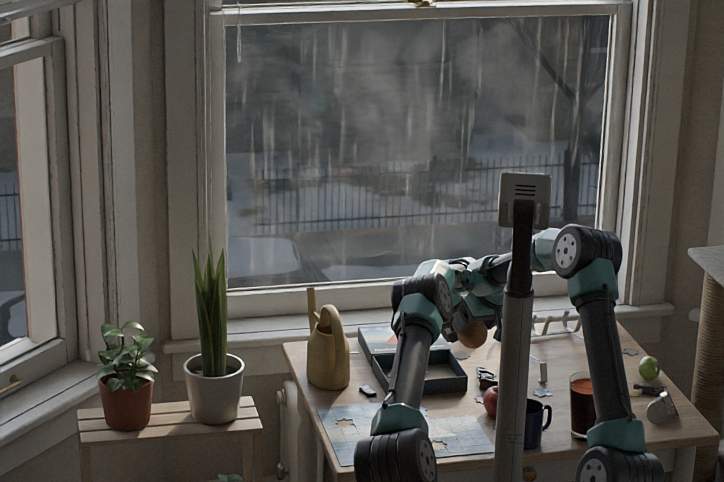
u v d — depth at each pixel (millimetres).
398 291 3309
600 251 3087
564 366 4029
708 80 4395
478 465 3572
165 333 4345
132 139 4031
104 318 4121
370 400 3831
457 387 3876
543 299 4656
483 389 3892
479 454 3589
